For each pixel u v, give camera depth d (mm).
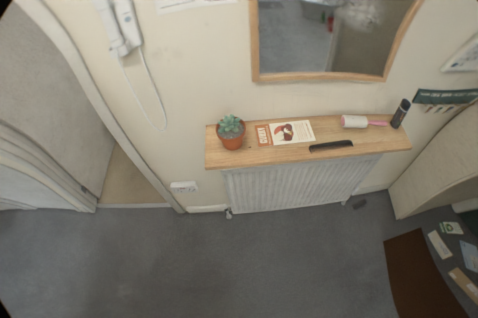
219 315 1202
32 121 926
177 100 727
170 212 1638
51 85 1055
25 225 1565
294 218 1556
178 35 522
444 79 631
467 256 1191
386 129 782
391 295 1120
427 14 437
